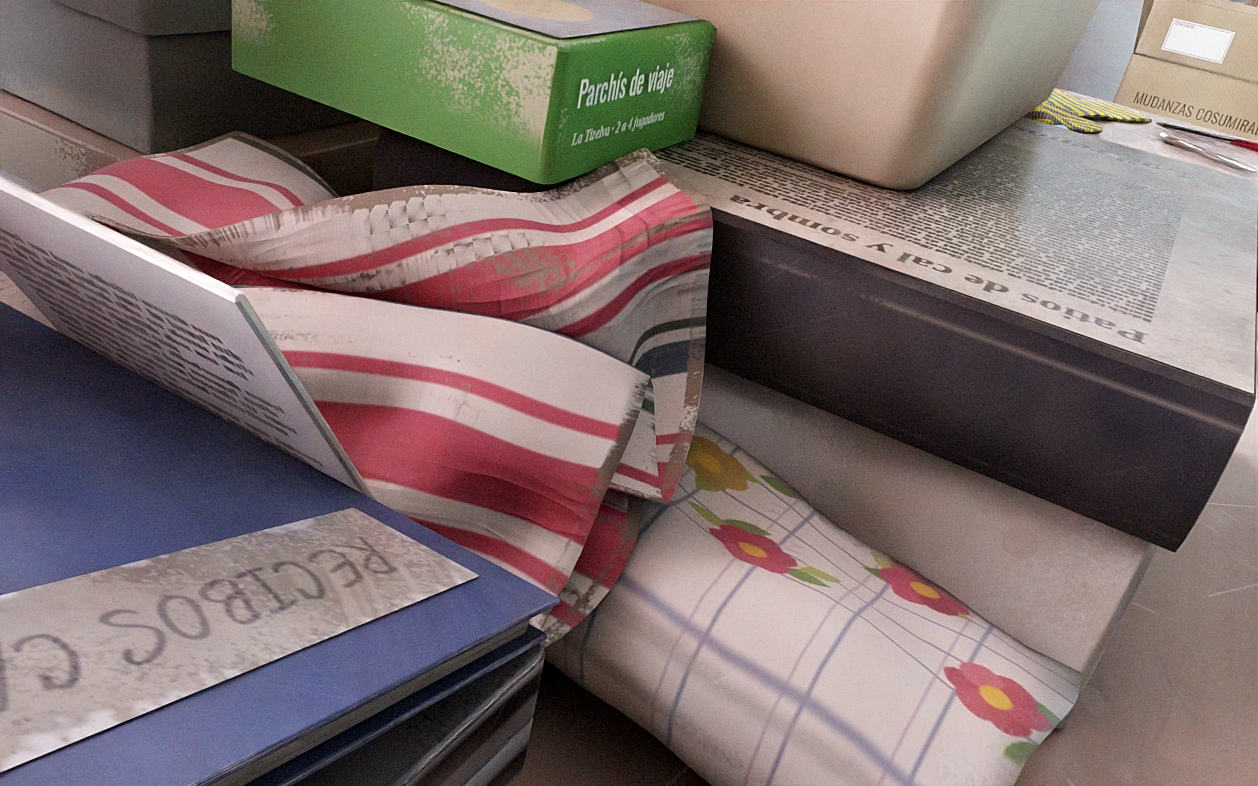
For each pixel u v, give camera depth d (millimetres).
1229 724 383
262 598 179
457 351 282
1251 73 2349
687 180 362
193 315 200
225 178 381
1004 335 304
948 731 266
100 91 422
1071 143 526
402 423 283
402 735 194
